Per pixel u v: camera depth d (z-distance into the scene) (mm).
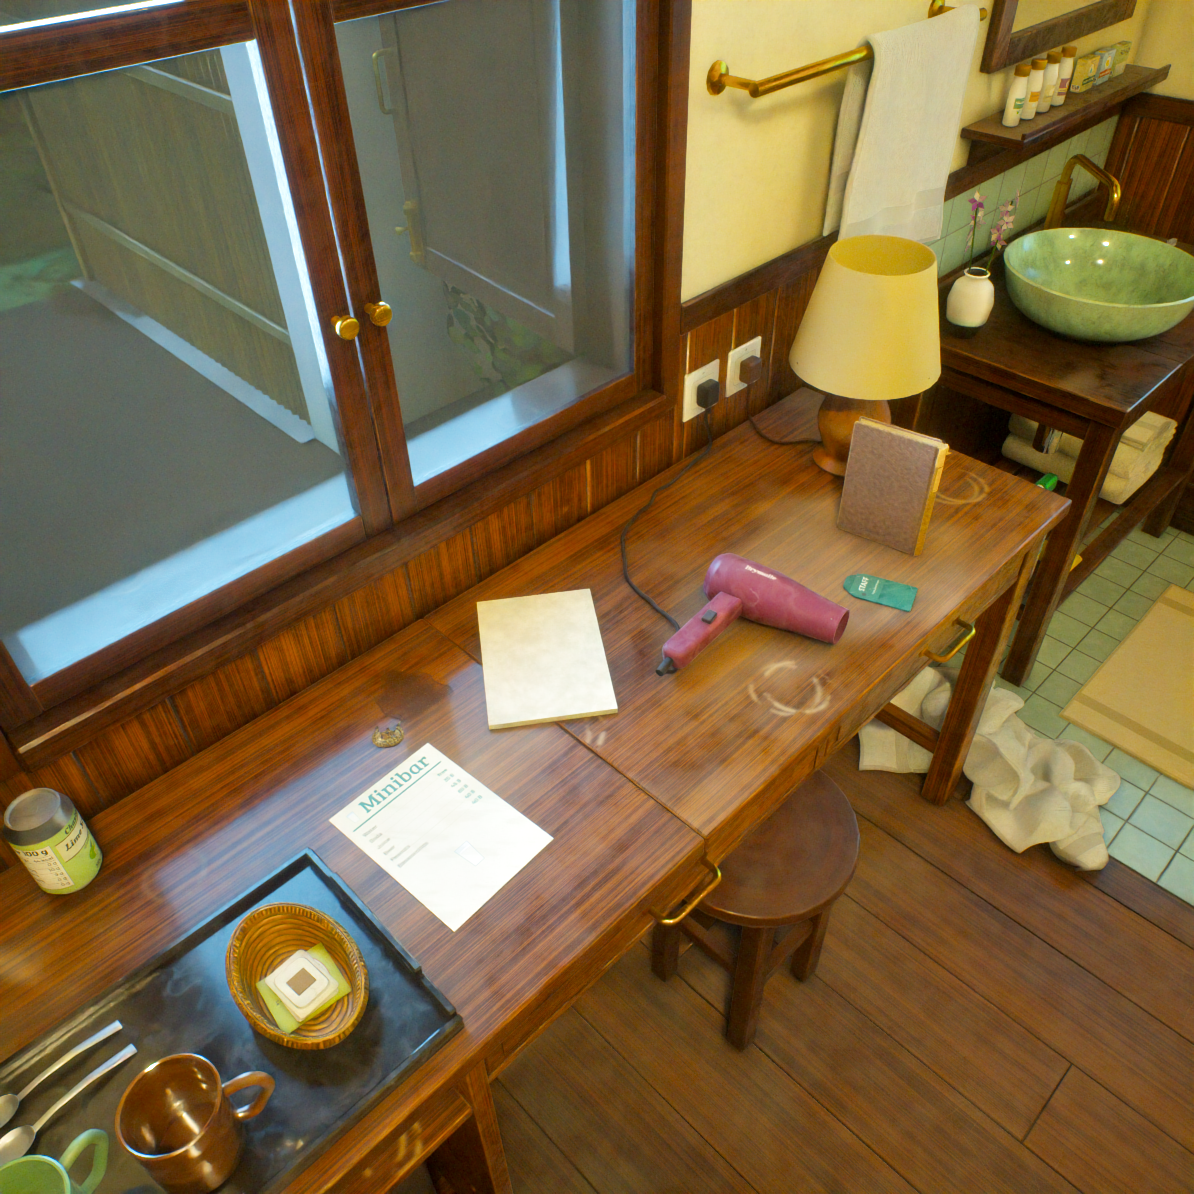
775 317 1690
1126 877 1896
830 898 1390
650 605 1380
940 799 2013
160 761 1183
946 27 1492
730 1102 1602
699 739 1196
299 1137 859
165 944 1007
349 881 1058
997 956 1781
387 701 1252
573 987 1069
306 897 1036
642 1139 1562
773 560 1449
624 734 1204
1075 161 2031
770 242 1584
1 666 998
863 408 1530
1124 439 2366
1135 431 2371
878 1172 1520
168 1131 858
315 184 998
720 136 1384
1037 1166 1522
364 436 1191
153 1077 819
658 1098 1609
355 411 1165
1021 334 2006
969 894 1876
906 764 2093
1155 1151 1534
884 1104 1594
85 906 1042
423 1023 932
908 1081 1621
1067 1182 1504
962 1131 1562
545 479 1423
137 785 1175
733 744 1189
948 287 2037
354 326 1073
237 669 1202
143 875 1069
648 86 1256
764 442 1688
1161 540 2662
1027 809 1979
